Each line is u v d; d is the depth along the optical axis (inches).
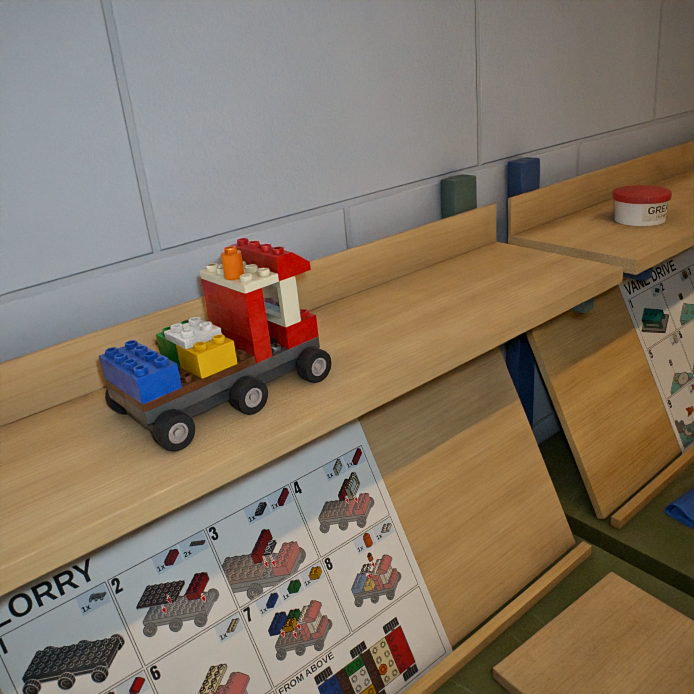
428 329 24.63
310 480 28.03
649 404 41.13
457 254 32.32
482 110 32.69
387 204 30.41
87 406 21.50
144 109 22.26
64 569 22.53
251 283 19.45
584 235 33.62
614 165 39.34
